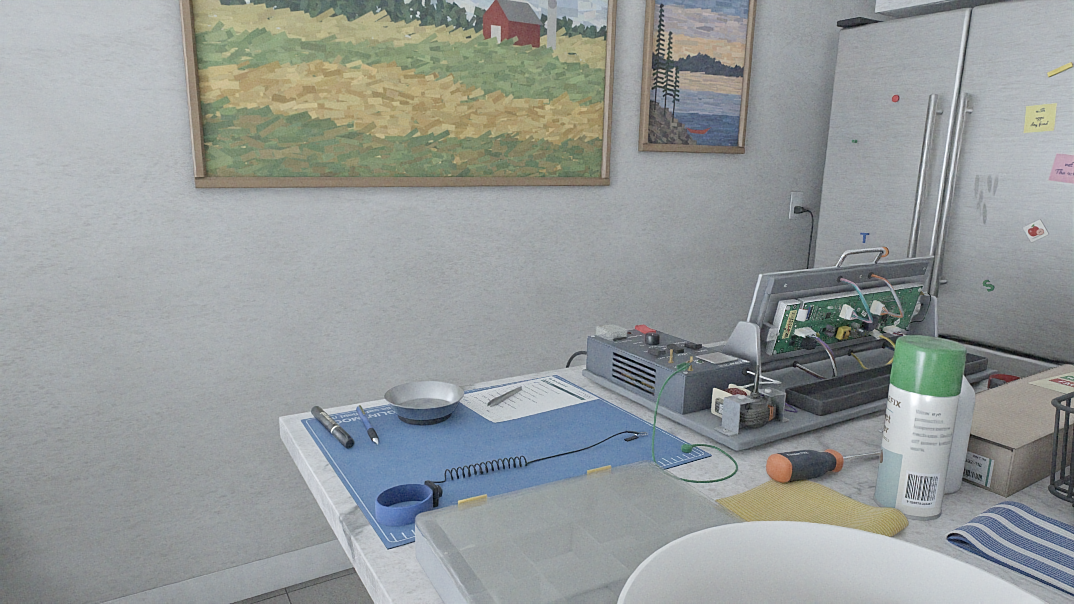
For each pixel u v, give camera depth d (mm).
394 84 1915
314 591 2019
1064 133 1895
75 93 1553
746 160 2709
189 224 1725
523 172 2184
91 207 1610
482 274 2190
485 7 2010
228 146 1727
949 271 2195
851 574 462
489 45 2039
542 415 969
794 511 709
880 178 2365
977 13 2055
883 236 2376
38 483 1663
